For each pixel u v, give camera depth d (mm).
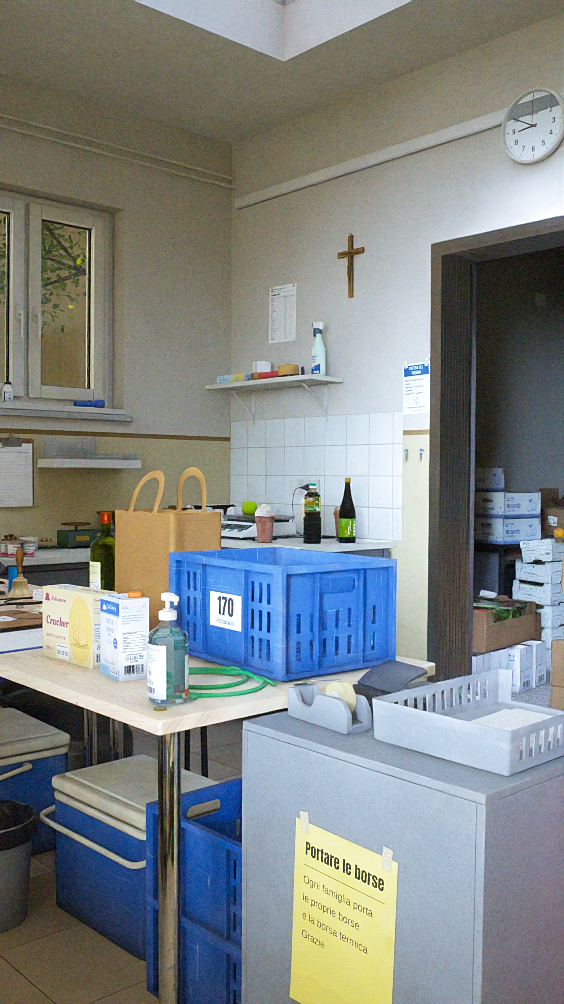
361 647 1855
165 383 4903
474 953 1204
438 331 4109
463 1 3558
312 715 1531
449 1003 1235
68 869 2391
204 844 1886
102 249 4708
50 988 2045
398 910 1301
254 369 4806
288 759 1467
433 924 1254
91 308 4702
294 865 1460
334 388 4598
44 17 3702
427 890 1262
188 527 2191
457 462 4207
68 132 4436
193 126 4892
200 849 1896
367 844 1343
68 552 4139
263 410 4995
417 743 1375
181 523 2178
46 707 3287
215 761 3724
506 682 1658
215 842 1837
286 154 4835
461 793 1218
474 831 1203
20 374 4423
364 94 4422
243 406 5118
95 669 1851
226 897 1820
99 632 1868
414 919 1279
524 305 7140
